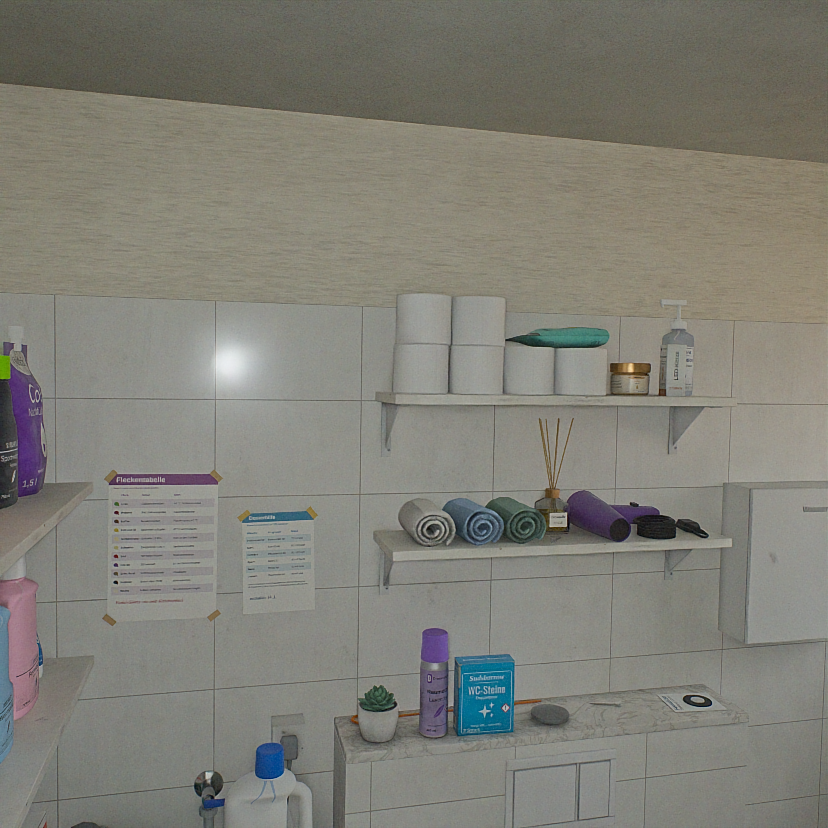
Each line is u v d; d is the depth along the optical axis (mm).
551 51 1275
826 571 1829
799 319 1907
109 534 1543
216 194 1563
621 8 1123
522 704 1751
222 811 1627
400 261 1660
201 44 1271
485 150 1693
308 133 1600
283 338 1607
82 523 1531
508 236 1716
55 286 1500
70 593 1533
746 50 1259
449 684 1734
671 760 1685
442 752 1553
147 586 1566
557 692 1798
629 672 1841
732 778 1725
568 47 1259
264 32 1222
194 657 1597
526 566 1763
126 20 1188
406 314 1528
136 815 1585
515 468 1745
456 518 1580
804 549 1811
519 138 1710
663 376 1663
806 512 1807
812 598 1823
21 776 1063
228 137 1563
